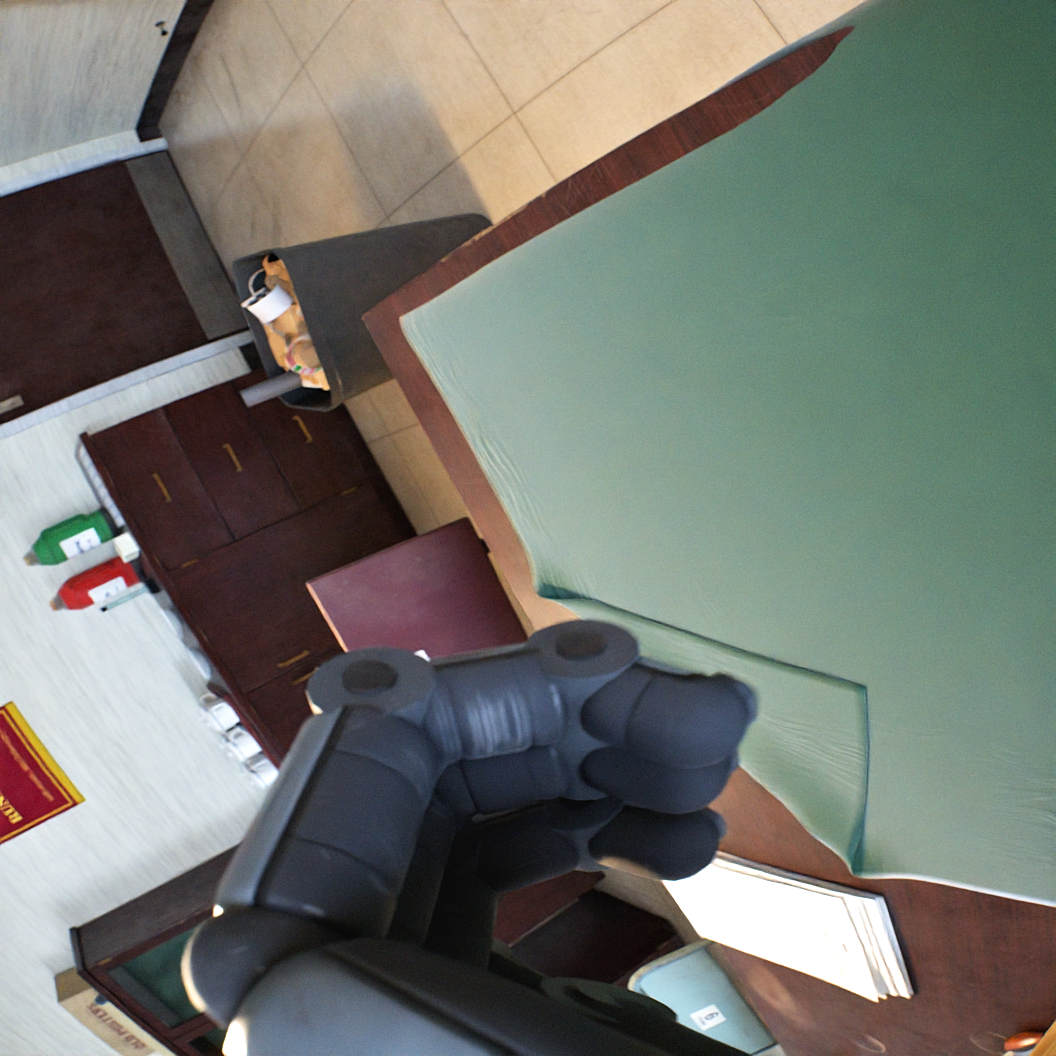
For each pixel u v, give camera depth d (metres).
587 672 0.103
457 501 2.442
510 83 1.372
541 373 0.593
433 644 1.131
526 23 1.246
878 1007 0.717
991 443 0.355
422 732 0.098
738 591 0.559
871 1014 0.737
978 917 0.523
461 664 0.105
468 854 0.121
